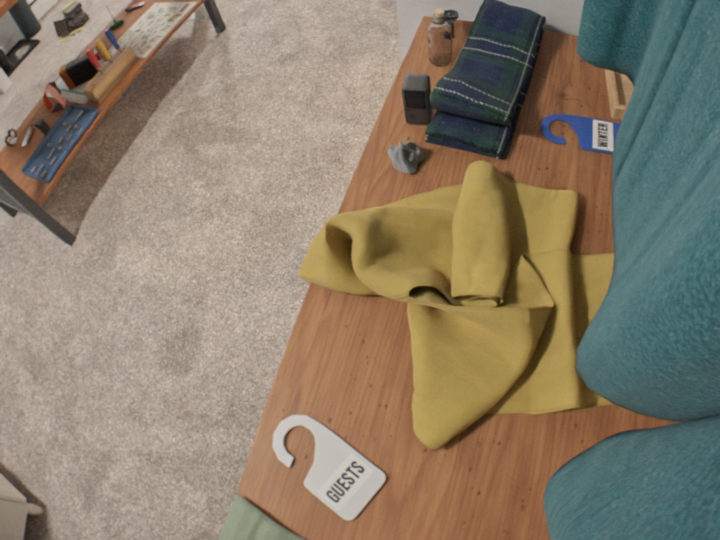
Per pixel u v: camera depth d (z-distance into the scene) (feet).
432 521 1.155
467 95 1.949
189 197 4.885
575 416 1.354
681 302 0.484
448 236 1.709
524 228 1.791
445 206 1.864
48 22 7.952
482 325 1.485
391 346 1.522
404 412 1.379
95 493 2.763
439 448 1.269
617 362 0.700
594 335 0.832
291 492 1.197
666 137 0.825
